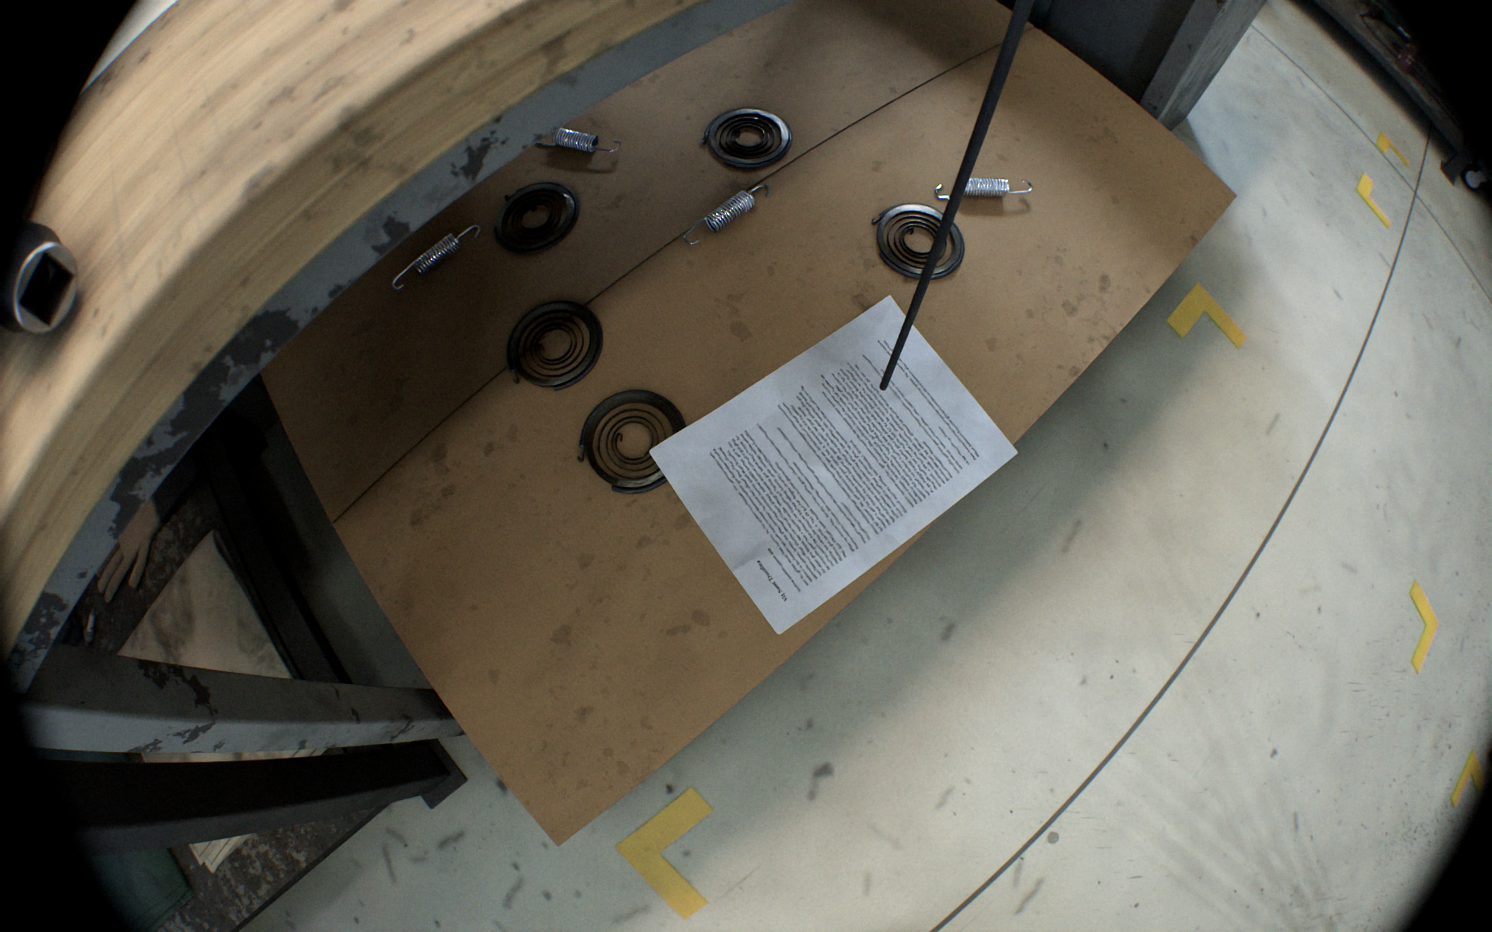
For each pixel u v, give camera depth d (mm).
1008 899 770
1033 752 828
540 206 778
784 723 841
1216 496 927
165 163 118
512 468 687
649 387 712
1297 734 817
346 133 122
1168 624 873
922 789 817
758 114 813
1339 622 866
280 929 715
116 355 105
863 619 878
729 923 764
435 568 657
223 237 114
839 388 713
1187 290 1029
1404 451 955
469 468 687
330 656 729
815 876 784
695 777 820
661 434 698
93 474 117
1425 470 945
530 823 797
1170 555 901
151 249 109
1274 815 782
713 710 625
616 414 699
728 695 629
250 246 122
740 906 772
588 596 653
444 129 143
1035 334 735
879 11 893
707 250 759
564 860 784
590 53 156
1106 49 928
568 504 677
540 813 593
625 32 157
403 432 697
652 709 624
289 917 723
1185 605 881
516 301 741
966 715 843
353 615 866
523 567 659
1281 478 936
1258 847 768
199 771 366
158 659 682
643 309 737
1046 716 841
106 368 105
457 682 626
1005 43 225
